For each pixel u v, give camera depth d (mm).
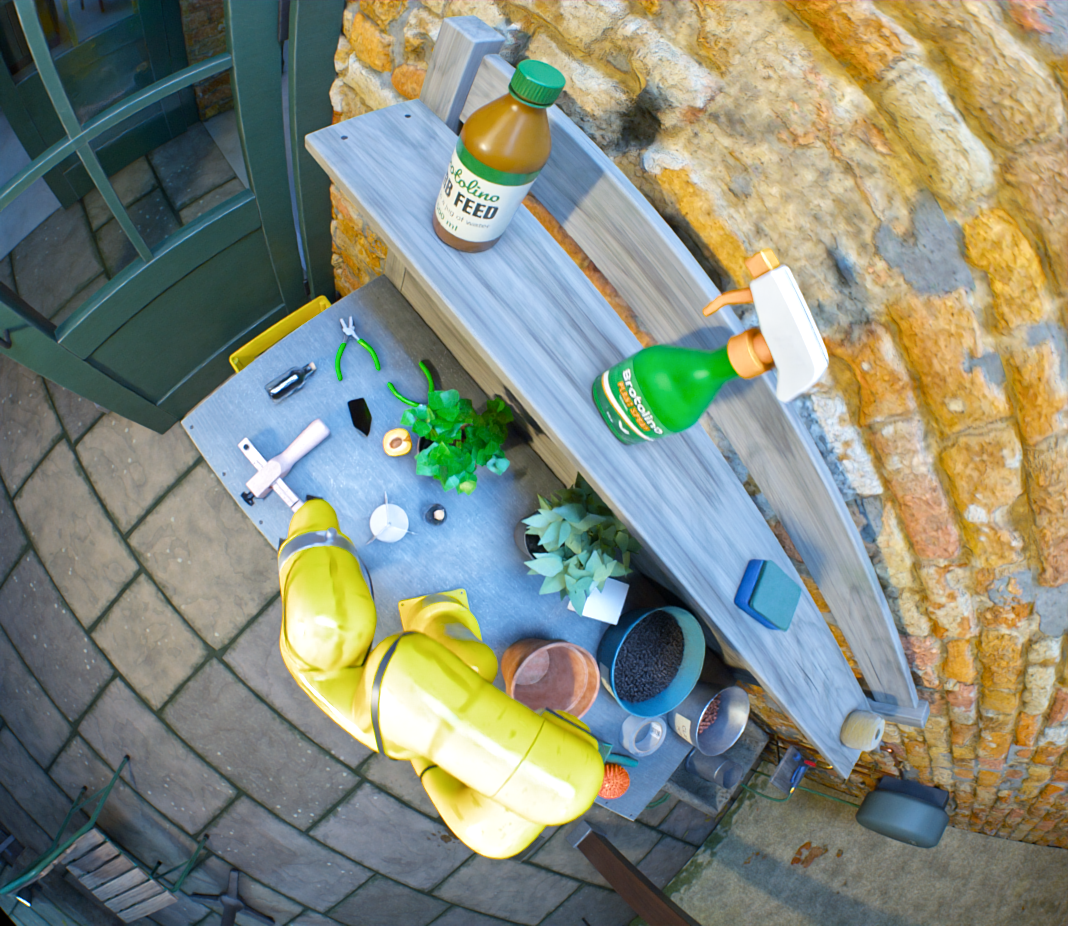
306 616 249
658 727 836
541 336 393
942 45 120
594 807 1602
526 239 405
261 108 490
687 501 442
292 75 452
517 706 266
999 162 151
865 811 886
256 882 813
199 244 659
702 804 1186
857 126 218
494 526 787
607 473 401
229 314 989
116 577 917
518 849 258
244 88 418
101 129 245
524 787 216
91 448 929
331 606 262
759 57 225
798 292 223
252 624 1162
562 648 716
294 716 1152
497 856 251
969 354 261
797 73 216
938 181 195
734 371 275
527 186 297
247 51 352
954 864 719
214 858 766
